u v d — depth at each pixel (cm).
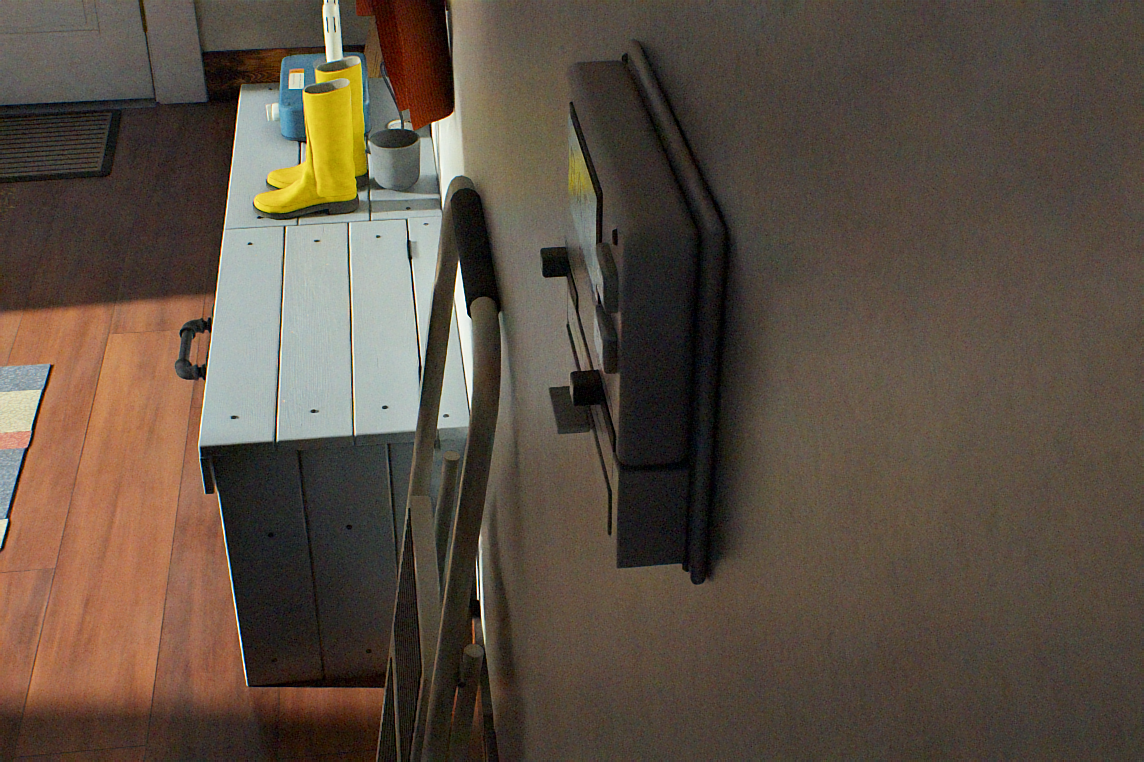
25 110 425.6
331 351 234.6
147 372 315.3
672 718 61.9
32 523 274.1
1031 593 25.1
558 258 60.2
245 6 419.6
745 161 42.7
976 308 26.6
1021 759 26.0
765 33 39.6
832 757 38.0
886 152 30.7
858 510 34.4
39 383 311.3
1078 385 22.8
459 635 151.1
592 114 53.1
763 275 41.6
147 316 333.9
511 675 167.4
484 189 155.4
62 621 252.7
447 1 203.9
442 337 179.3
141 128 416.2
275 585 230.2
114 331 328.7
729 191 45.0
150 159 399.9
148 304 338.1
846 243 33.9
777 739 43.8
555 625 110.6
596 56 70.1
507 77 118.7
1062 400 23.4
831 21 33.8
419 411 185.2
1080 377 22.7
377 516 225.7
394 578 232.3
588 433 56.8
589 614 88.7
